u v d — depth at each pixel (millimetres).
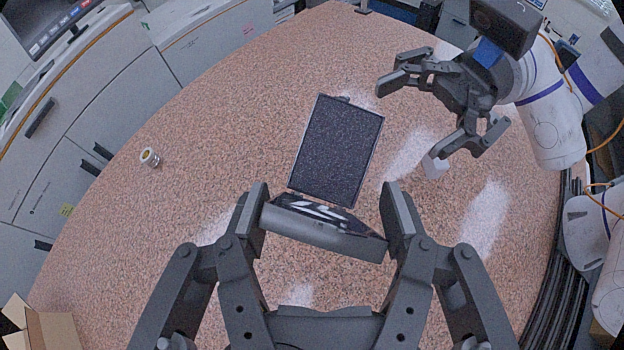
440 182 397
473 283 58
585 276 209
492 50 144
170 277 67
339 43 621
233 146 468
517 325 242
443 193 386
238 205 106
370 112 180
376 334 52
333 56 589
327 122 184
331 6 769
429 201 382
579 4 591
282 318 59
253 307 56
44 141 380
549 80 159
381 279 330
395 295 57
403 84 212
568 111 152
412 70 197
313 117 183
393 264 339
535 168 386
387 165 422
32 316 161
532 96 188
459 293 72
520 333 231
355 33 648
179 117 529
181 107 547
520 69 154
